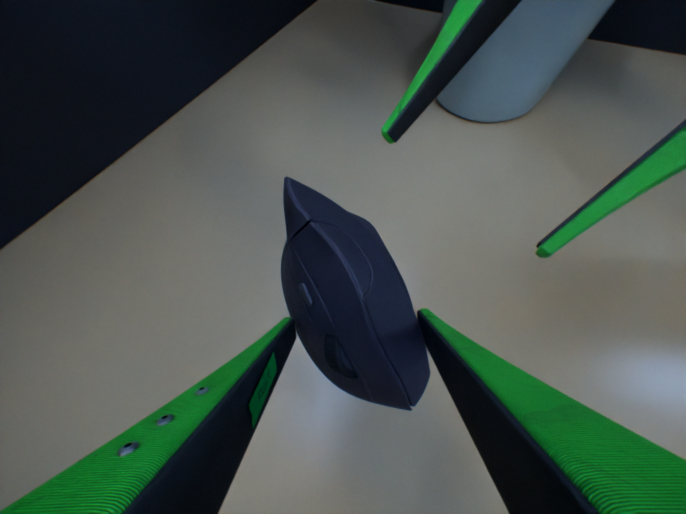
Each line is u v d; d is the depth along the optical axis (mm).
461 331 330
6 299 401
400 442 284
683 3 488
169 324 363
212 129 545
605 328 319
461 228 396
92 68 439
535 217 394
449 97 482
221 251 410
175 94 561
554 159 441
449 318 338
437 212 412
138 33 468
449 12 399
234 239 418
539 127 476
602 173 421
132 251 423
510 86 416
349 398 306
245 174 480
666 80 505
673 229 369
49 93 412
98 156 497
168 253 416
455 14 103
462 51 109
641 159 70
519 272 358
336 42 661
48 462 301
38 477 296
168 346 349
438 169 451
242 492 275
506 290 348
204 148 521
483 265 367
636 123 462
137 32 466
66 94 427
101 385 334
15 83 381
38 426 319
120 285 396
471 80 430
